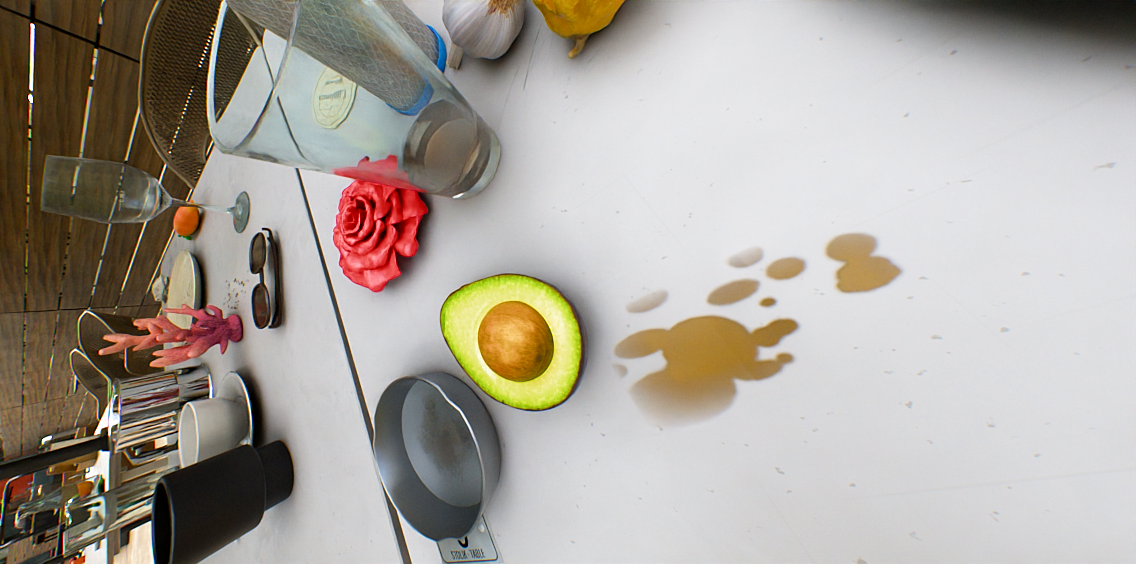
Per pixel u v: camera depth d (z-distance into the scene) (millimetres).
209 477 298
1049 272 93
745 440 131
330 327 328
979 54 103
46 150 1187
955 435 101
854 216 117
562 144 188
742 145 138
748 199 135
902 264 109
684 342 145
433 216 249
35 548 7075
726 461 134
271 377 405
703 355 140
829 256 119
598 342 168
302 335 363
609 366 164
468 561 207
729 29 143
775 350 127
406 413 246
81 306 2001
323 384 329
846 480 114
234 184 544
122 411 451
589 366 170
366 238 255
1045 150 95
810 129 125
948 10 107
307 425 343
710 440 137
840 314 117
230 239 537
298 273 379
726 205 139
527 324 147
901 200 110
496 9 178
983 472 97
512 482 192
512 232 204
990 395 98
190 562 271
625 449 157
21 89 1012
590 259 173
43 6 883
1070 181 92
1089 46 92
